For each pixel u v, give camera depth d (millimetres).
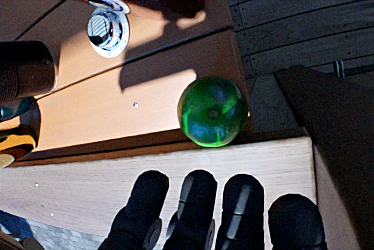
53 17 299
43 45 311
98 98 316
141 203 123
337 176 128
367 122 189
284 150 193
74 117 348
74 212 358
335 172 133
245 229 97
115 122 319
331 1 883
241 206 101
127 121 310
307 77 573
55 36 309
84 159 311
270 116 338
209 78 193
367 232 80
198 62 245
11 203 480
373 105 226
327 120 225
